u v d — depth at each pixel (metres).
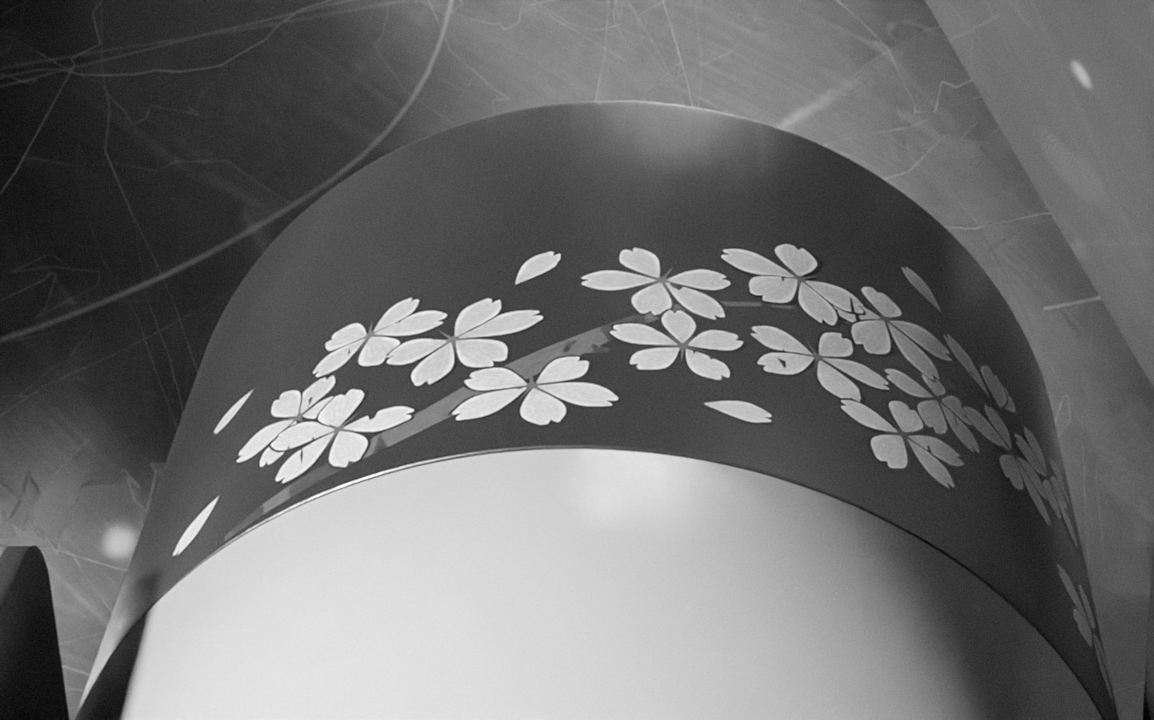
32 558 0.168
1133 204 0.386
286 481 0.170
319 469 0.169
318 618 0.152
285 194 0.405
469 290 0.184
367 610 0.151
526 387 0.170
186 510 0.181
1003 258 0.433
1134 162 0.378
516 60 0.415
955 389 0.188
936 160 0.431
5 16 0.396
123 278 0.399
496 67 0.414
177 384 0.400
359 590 0.153
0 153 0.395
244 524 0.169
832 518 0.161
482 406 0.169
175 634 0.163
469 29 0.413
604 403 0.168
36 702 0.168
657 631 0.146
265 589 0.159
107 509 0.397
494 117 0.210
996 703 0.155
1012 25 0.388
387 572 0.154
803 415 0.171
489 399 0.169
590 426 0.165
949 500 0.172
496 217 0.193
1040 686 0.162
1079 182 0.398
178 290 0.401
